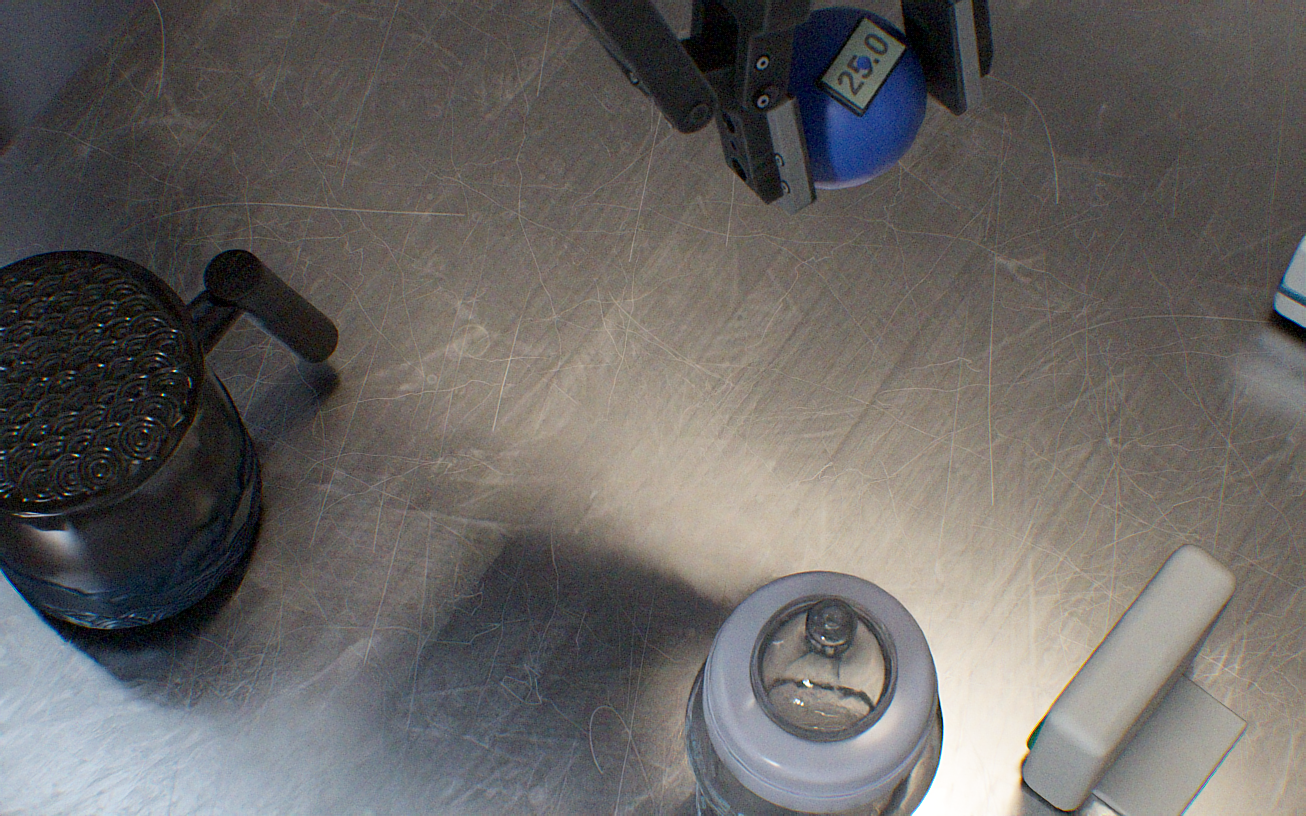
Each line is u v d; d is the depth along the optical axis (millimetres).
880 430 758
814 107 539
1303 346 770
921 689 585
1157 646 654
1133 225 792
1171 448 754
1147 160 803
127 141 812
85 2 1938
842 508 746
